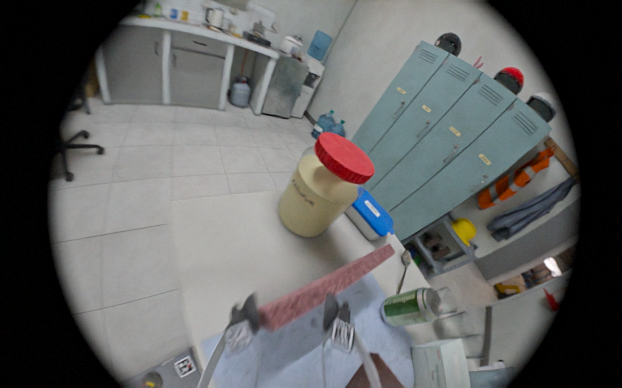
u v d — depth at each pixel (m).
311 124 2.795
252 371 0.172
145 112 1.198
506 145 0.757
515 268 2.046
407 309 0.261
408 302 0.266
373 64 1.747
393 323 0.285
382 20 1.490
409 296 0.273
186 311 0.183
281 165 1.648
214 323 0.192
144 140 1.034
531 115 0.598
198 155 1.221
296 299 0.160
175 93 1.344
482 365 1.095
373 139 1.536
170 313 0.584
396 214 1.468
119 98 1.033
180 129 1.294
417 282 0.440
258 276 0.264
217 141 1.428
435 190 1.176
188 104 1.529
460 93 0.904
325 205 0.273
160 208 0.839
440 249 1.365
